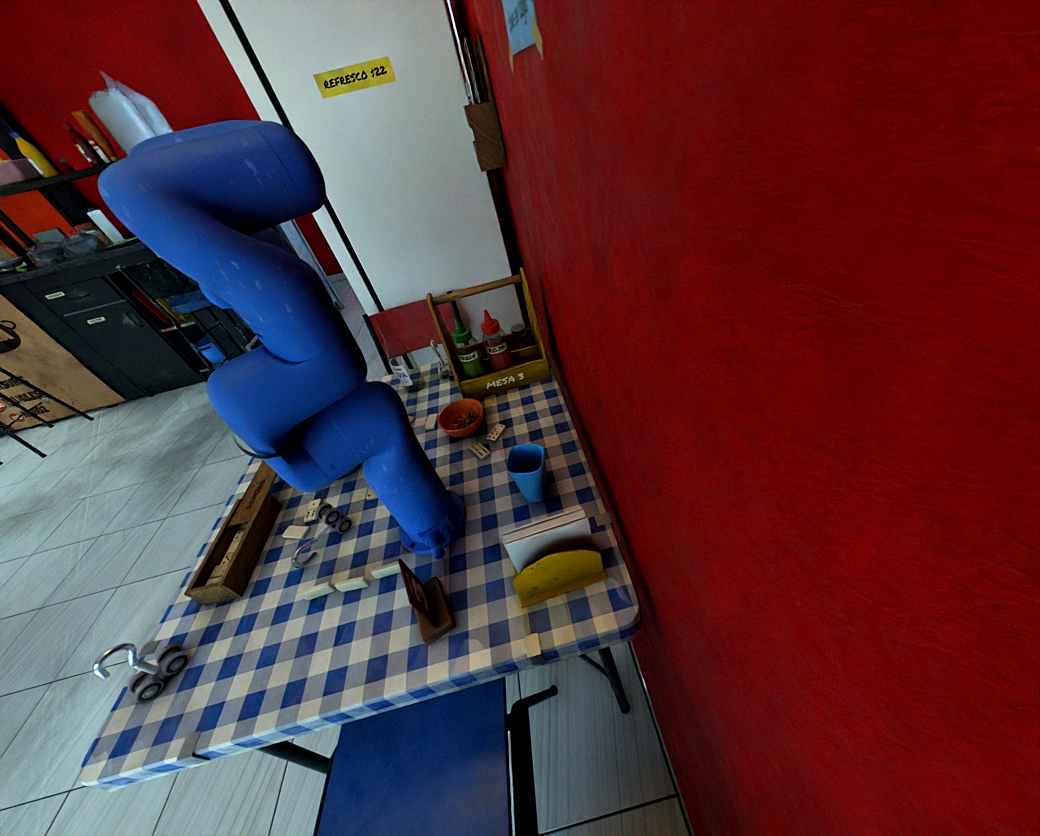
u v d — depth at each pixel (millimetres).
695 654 364
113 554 1791
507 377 934
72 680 1364
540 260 791
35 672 1415
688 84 142
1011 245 65
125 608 1551
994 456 76
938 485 88
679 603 374
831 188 95
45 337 2580
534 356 1012
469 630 547
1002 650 84
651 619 583
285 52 931
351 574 651
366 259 1251
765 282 128
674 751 740
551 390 926
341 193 1128
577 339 575
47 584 1729
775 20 98
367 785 658
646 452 346
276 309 366
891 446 98
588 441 797
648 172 193
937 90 69
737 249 139
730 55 117
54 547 1905
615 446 495
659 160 179
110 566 1738
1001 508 77
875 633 121
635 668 1074
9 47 2943
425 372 1100
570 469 732
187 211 314
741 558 205
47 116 3209
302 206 396
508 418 878
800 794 210
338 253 1225
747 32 108
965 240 71
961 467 82
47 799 1107
